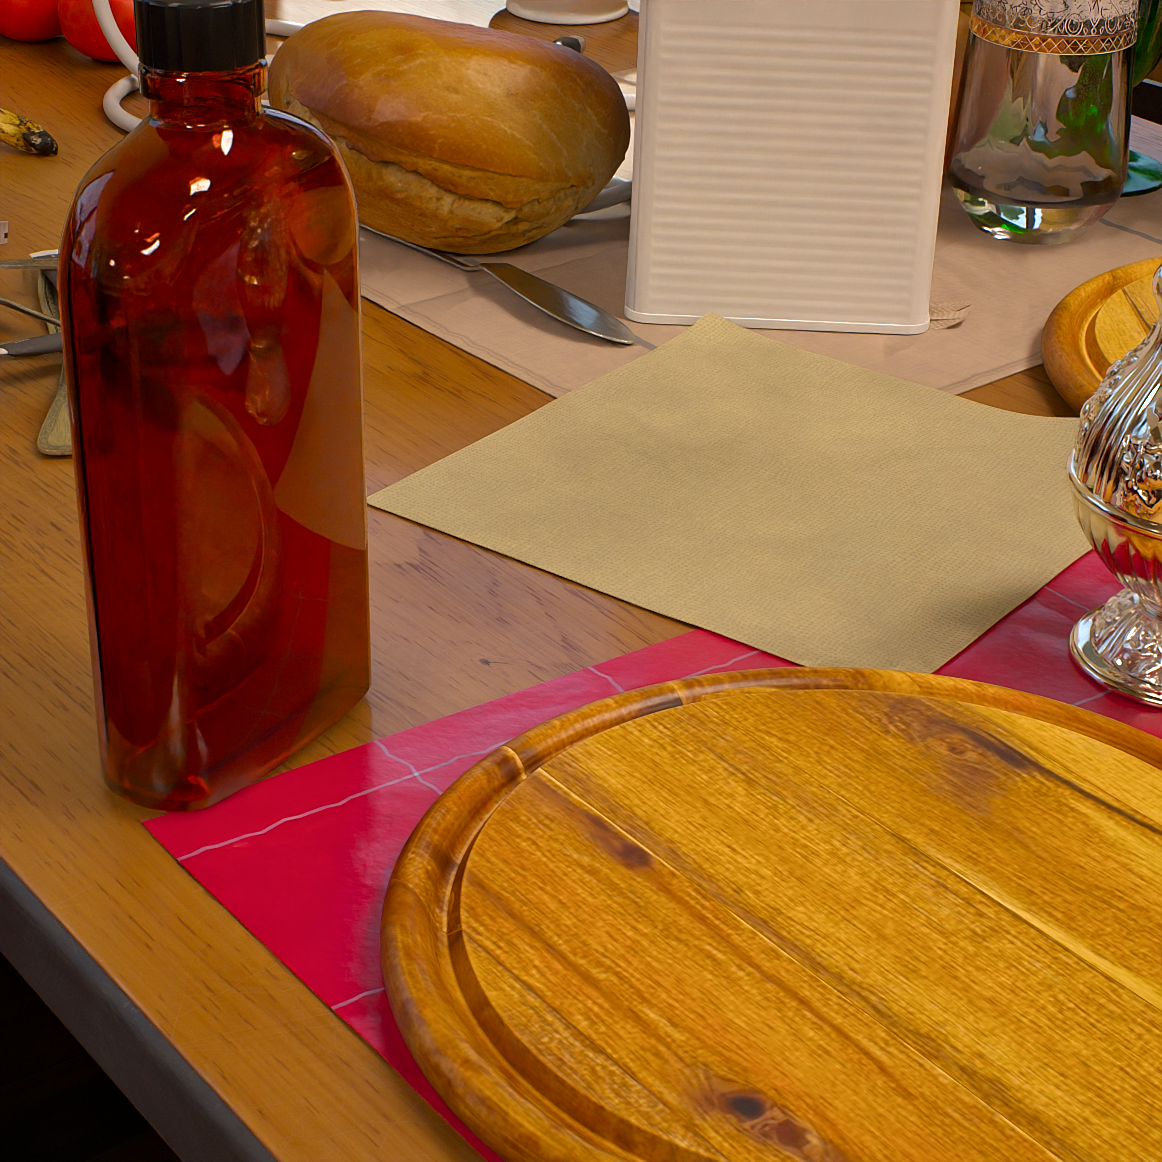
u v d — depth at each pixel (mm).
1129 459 704
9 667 736
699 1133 538
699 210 965
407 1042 574
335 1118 563
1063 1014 578
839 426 903
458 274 1029
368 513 834
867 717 694
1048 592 796
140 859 651
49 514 826
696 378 938
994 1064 561
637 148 958
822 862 630
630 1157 538
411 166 997
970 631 769
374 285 1015
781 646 758
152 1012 595
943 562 809
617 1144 541
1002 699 709
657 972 588
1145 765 676
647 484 857
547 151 1000
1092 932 607
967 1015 577
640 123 953
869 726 690
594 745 677
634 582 794
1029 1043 568
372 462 869
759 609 778
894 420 910
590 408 911
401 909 609
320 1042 587
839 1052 563
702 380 937
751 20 929
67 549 804
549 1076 555
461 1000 585
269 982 606
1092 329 959
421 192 1008
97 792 678
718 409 913
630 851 632
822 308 982
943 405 924
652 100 946
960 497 855
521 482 856
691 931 603
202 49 601
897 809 653
